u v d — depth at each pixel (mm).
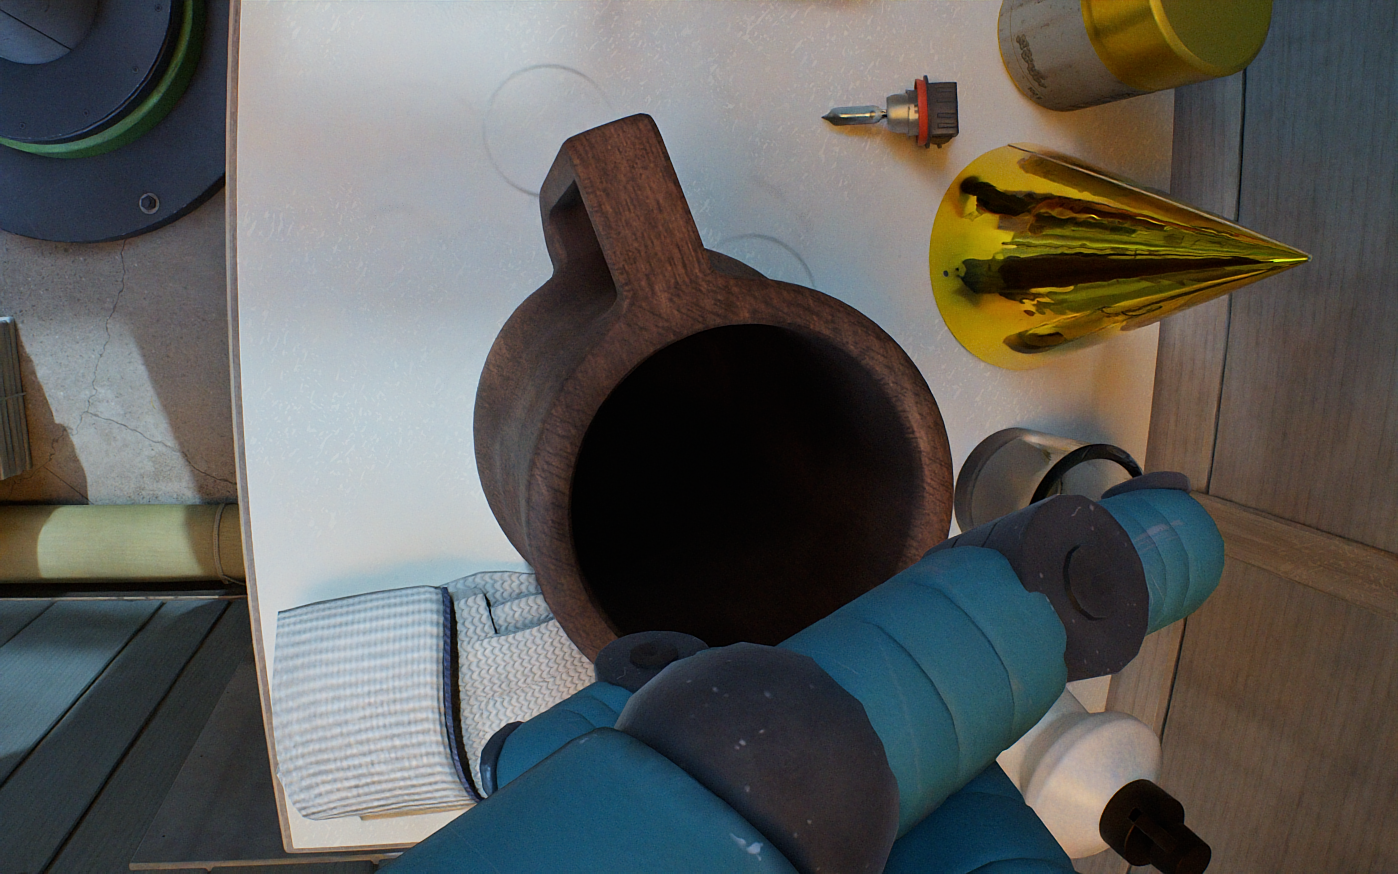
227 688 777
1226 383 398
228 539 979
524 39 325
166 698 759
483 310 341
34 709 697
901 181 379
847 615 68
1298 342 355
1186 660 422
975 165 382
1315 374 346
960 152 384
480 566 359
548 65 330
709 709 54
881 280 385
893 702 58
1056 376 421
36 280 942
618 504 357
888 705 58
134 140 907
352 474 338
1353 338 326
